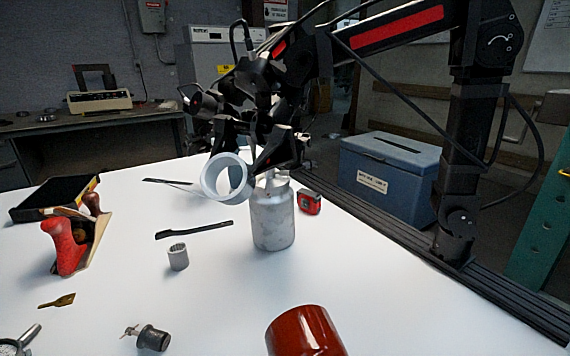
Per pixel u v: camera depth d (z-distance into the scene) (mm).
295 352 298
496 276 483
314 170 3267
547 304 433
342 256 563
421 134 3481
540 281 1328
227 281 504
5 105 2153
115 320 433
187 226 665
